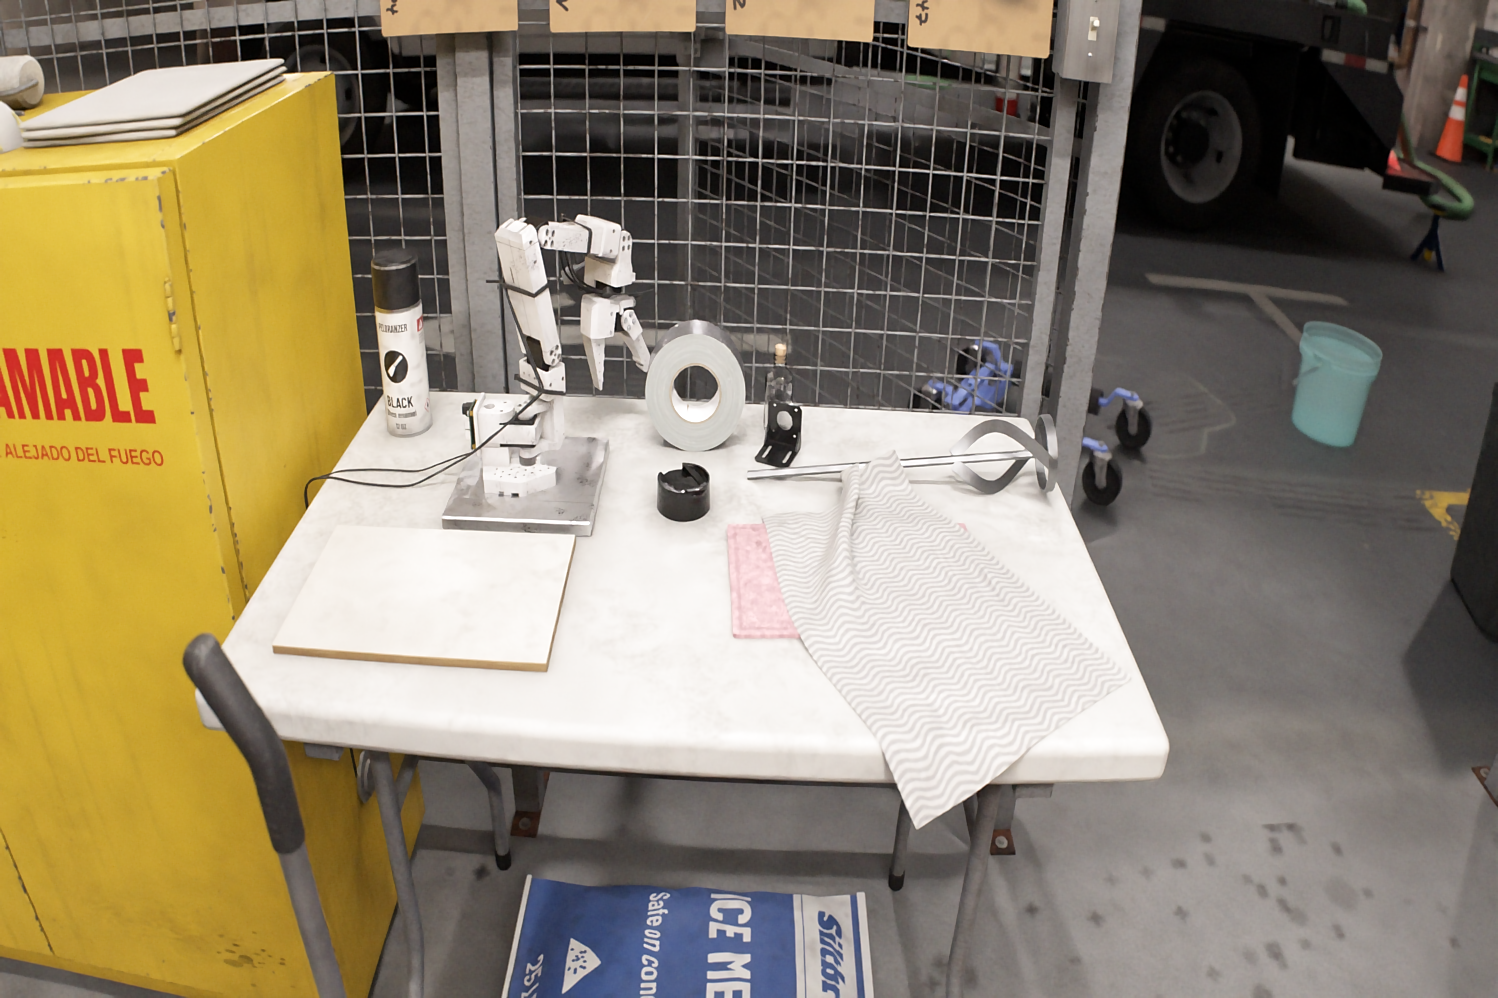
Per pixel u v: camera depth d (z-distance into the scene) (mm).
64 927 1284
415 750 885
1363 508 2840
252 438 1080
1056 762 882
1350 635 2313
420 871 1676
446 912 1611
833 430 1351
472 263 1398
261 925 1248
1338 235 5520
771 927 1504
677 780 1899
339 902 1340
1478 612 2326
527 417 1150
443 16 1225
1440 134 8728
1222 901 1667
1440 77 8506
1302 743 1999
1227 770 1939
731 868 1732
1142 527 2705
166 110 943
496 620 974
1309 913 1631
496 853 1686
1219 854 1757
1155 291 4343
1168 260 4745
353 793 1407
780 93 4960
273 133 1089
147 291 894
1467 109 8582
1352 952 1554
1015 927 1637
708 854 1756
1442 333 4248
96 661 1077
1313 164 7266
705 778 1776
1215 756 1973
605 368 3391
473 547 1074
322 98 1222
